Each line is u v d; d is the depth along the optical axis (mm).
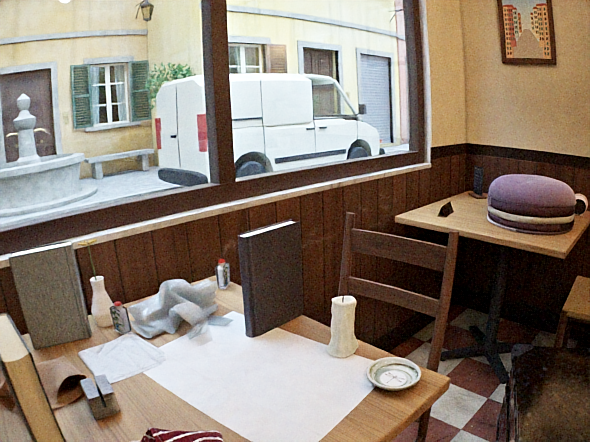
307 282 1589
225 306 1040
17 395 414
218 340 881
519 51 1861
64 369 683
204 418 636
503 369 1751
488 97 2086
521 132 1990
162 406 664
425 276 2195
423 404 642
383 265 1901
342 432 594
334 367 768
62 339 850
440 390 677
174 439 510
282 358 808
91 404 604
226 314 999
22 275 780
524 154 2006
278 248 891
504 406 1393
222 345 861
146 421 623
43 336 825
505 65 1958
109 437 577
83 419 613
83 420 610
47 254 803
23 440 539
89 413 630
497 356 1840
